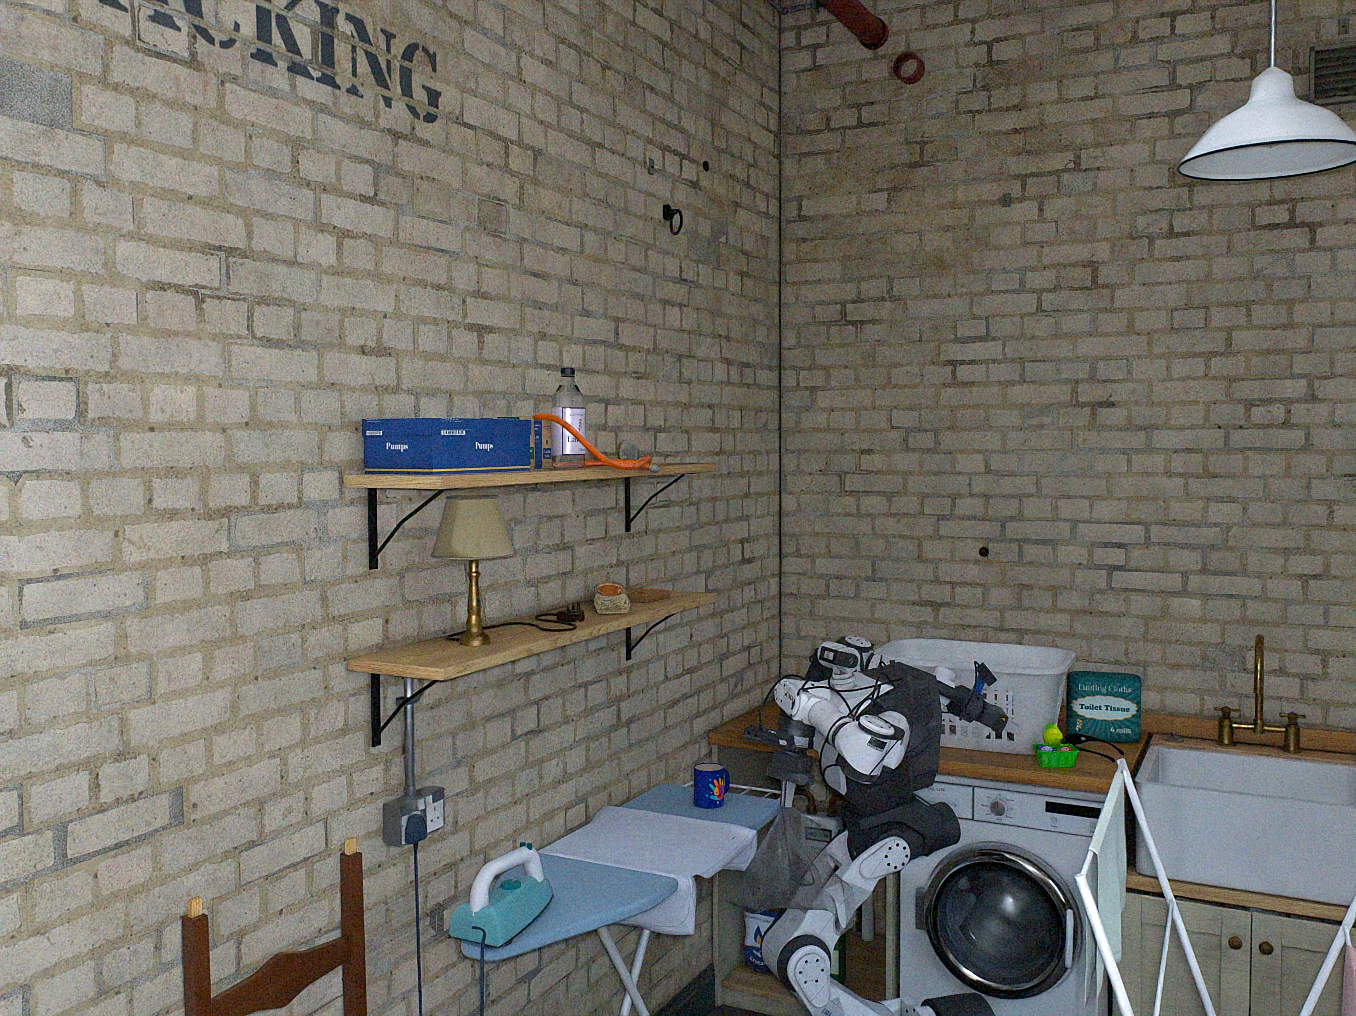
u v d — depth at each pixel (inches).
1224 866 126.06
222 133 80.81
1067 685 147.03
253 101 83.20
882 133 161.82
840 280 165.58
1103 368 150.47
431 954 102.34
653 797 127.04
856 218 164.10
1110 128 148.73
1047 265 152.95
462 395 104.88
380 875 96.33
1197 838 127.09
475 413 106.49
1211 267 144.37
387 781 97.03
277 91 85.33
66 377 71.00
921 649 155.56
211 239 80.13
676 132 140.16
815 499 168.58
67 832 71.58
